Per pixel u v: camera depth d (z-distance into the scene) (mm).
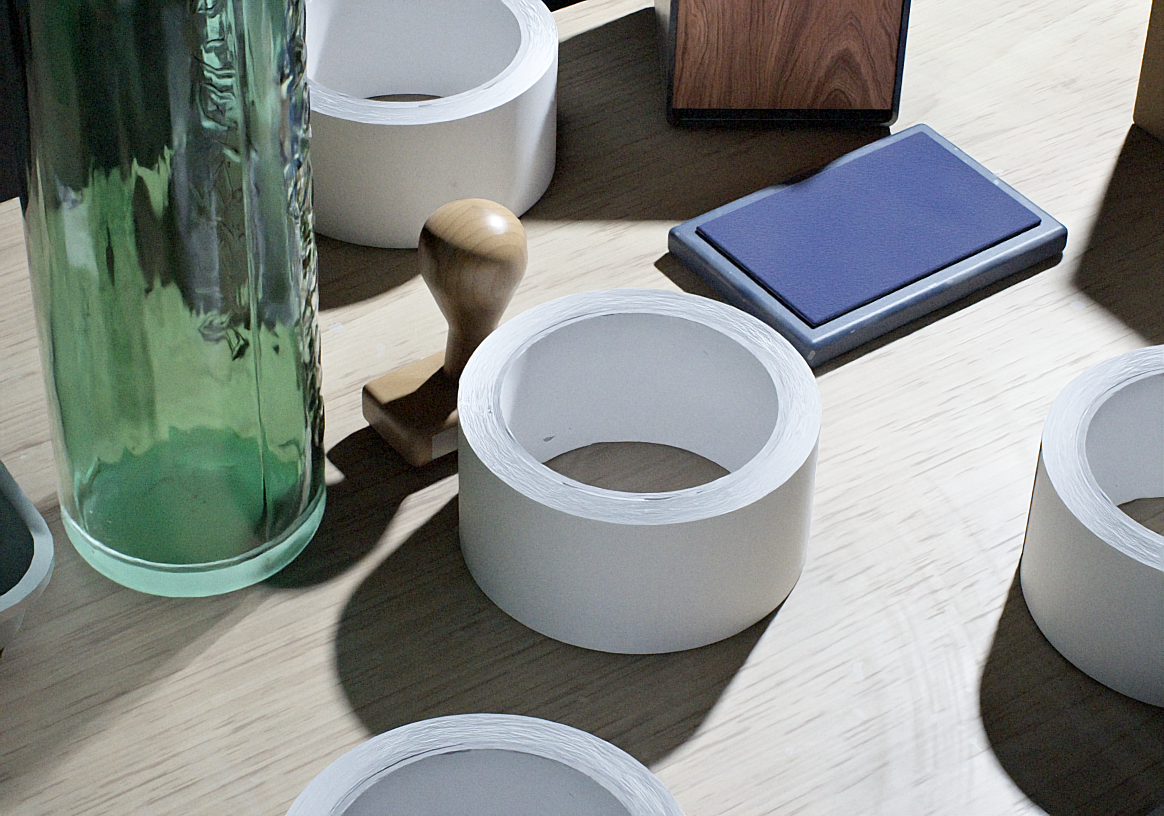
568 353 808
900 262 887
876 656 772
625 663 768
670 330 808
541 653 771
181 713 750
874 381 862
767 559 767
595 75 985
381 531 806
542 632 775
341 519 809
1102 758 745
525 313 804
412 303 886
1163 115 955
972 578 797
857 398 856
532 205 924
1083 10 1026
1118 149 959
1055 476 757
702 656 771
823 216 905
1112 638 753
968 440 842
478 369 785
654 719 753
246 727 747
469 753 677
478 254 790
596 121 964
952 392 859
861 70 948
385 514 811
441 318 880
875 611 786
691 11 931
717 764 741
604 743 679
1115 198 937
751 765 741
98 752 739
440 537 805
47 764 735
